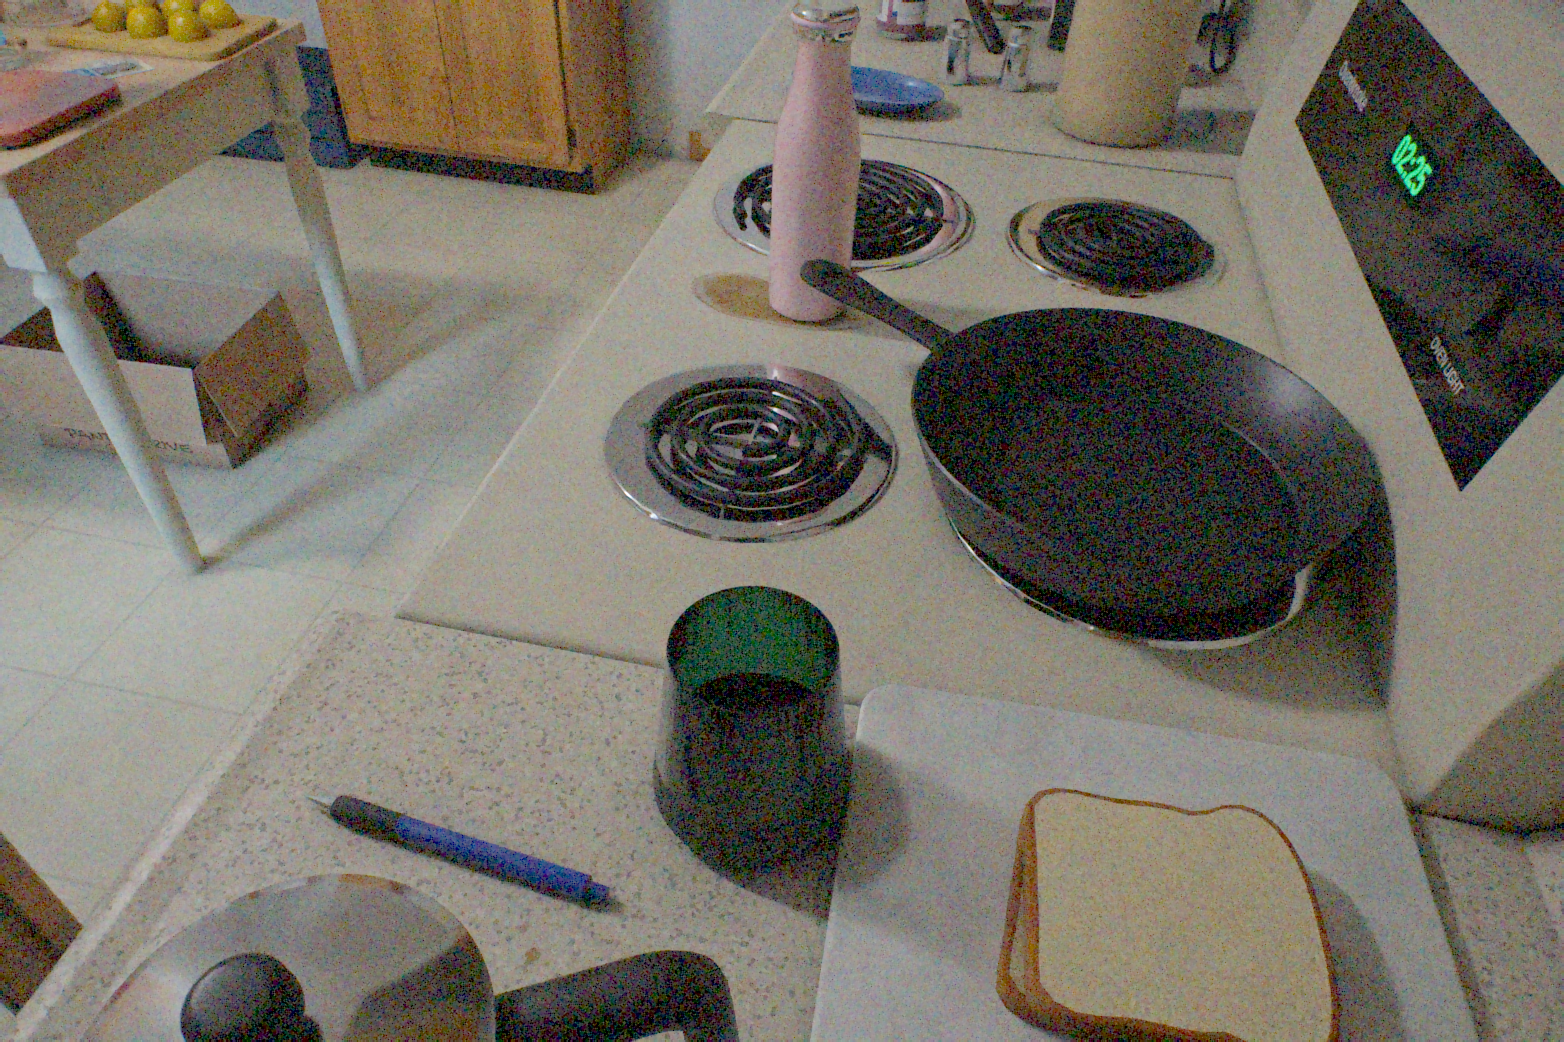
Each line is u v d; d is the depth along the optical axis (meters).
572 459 0.652
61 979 0.399
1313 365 0.720
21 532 1.892
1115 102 1.053
